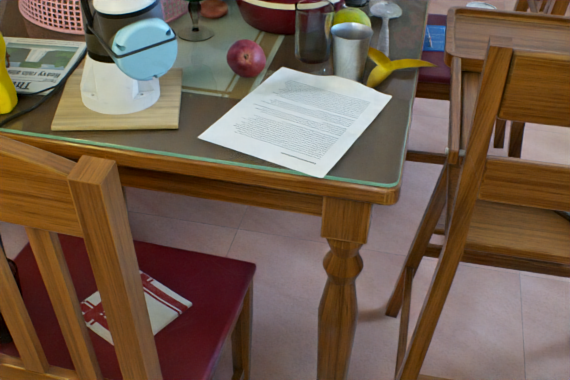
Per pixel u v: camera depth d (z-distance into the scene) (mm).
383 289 1971
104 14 993
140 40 1002
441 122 2674
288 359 1772
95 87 1185
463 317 1894
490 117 1063
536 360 1783
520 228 1295
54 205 720
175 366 1176
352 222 1153
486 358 1785
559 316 1902
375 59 1358
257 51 1268
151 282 1320
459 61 1353
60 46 1380
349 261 1223
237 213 2225
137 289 811
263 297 1939
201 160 1107
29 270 1350
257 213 2226
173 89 1251
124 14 985
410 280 1696
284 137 1149
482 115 1064
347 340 1327
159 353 1197
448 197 1367
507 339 1836
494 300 1945
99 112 1185
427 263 2058
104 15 994
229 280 1338
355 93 1266
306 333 1840
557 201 1131
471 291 1971
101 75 1157
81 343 903
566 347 1818
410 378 1376
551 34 1488
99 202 691
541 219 1316
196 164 1107
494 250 1263
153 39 1010
